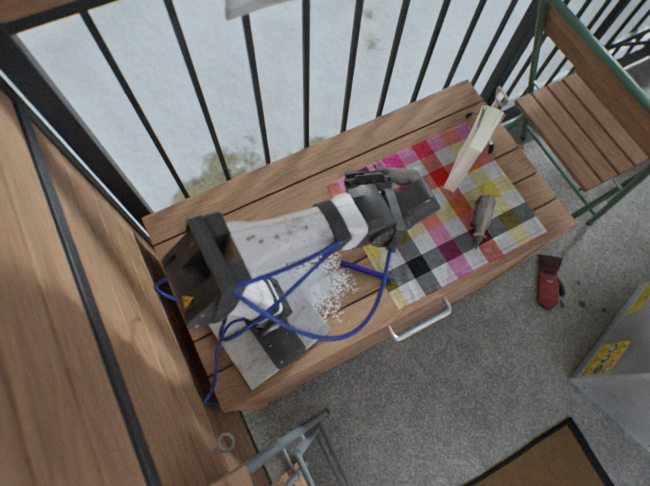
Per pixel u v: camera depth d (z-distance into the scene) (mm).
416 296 964
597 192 1714
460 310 1532
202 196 1026
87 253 623
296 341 894
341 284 967
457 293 1189
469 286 1177
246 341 900
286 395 1414
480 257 1001
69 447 353
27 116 637
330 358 1023
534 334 1514
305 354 913
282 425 1383
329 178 1055
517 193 1061
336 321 939
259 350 894
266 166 1060
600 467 1370
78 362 438
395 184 1056
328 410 1309
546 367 1478
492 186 1065
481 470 1363
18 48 595
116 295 665
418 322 1512
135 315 713
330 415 1399
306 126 1119
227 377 892
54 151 699
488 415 1419
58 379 385
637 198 1713
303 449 861
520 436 1401
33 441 312
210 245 489
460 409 1421
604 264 1613
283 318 790
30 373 348
